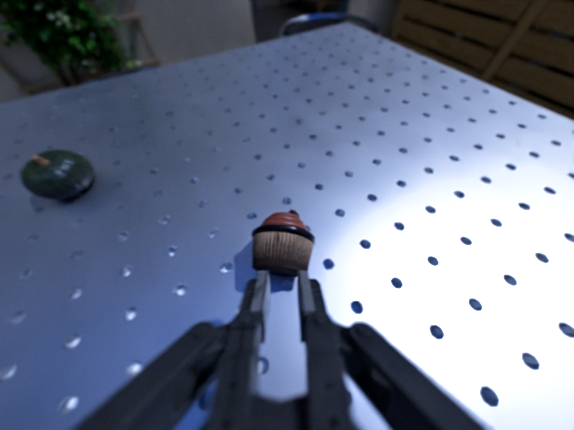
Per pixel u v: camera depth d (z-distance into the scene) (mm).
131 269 247
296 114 389
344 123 368
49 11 950
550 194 269
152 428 70
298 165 322
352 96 415
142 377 73
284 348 189
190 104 422
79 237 261
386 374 74
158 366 76
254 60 523
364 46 548
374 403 82
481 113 368
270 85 452
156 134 371
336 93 424
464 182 285
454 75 443
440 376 174
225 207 278
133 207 283
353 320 199
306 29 906
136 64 1268
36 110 429
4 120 412
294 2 3416
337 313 203
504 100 386
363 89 428
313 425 56
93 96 453
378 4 1671
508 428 157
